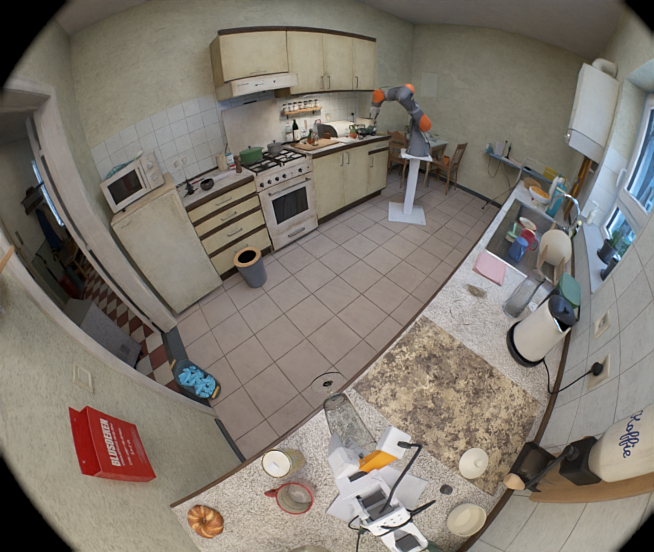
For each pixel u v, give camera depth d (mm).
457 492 331
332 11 1332
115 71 552
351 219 2674
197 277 1681
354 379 578
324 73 1634
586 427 220
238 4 807
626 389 160
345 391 554
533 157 2145
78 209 644
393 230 2519
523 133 2063
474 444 418
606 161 641
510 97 1876
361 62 1771
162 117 1144
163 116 1145
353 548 245
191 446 647
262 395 1313
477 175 3011
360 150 2270
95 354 412
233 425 1145
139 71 722
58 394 163
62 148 379
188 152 1513
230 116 1554
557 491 145
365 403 530
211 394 1175
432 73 2438
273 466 307
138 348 1331
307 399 1311
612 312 348
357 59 1717
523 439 390
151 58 718
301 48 1314
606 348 310
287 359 1507
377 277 2033
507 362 571
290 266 2143
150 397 631
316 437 466
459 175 3258
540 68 1262
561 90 1243
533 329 508
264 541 242
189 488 403
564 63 941
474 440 425
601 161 704
